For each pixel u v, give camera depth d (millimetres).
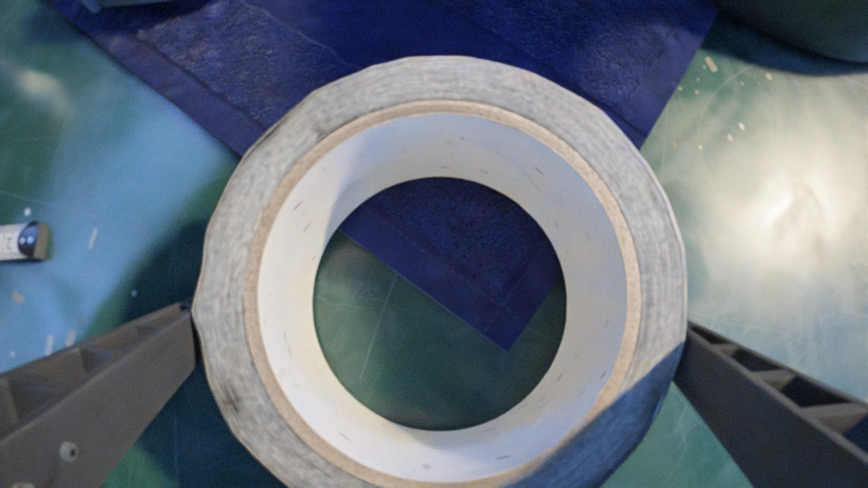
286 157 103
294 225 114
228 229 101
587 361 115
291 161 103
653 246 101
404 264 149
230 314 99
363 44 163
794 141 164
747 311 150
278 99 159
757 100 167
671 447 141
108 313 148
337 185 123
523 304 146
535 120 104
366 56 163
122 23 167
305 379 115
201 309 99
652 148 161
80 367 73
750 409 72
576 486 94
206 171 158
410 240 150
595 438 95
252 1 168
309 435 95
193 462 139
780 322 150
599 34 166
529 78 106
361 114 104
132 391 74
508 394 145
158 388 84
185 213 155
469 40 164
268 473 139
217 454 140
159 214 155
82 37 170
